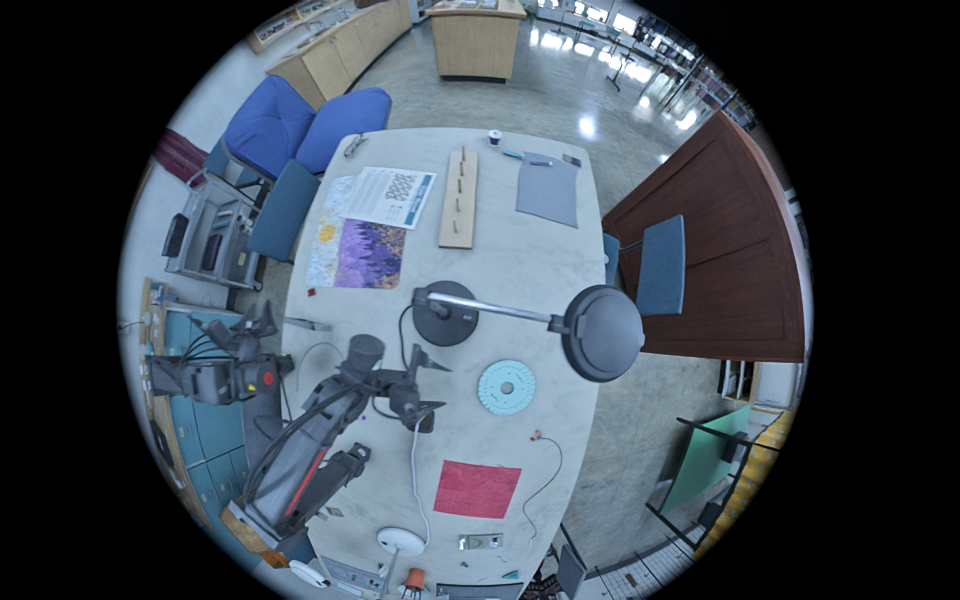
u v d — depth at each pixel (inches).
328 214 22.88
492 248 22.10
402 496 18.57
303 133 34.79
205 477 17.74
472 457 19.33
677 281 18.97
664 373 47.54
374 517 17.95
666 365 47.83
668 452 43.58
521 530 17.63
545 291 21.49
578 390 20.12
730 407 43.80
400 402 11.48
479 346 20.85
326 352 20.82
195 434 20.38
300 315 21.37
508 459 19.24
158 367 4.78
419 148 24.09
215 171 29.00
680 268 18.83
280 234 24.32
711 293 22.18
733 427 34.50
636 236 39.28
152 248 16.31
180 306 24.65
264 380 10.35
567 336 9.20
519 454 19.30
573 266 21.82
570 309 9.45
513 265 21.85
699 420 44.41
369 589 14.30
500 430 19.72
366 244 22.23
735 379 39.83
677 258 19.53
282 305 51.12
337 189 23.37
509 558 16.72
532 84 63.09
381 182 23.20
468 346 20.86
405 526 17.82
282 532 4.35
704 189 18.61
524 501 18.37
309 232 22.73
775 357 9.11
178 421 16.47
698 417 44.63
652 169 57.08
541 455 19.23
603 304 9.06
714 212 18.19
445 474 19.01
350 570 15.42
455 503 18.42
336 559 15.92
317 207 23.19
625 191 55.15
